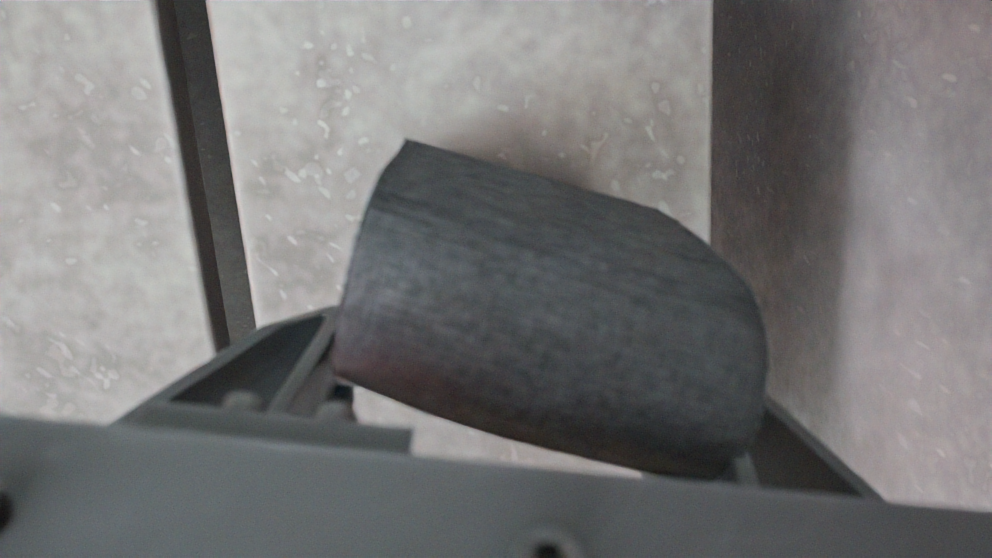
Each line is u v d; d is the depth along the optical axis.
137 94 0.189
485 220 0.091
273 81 0.189
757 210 0.319
